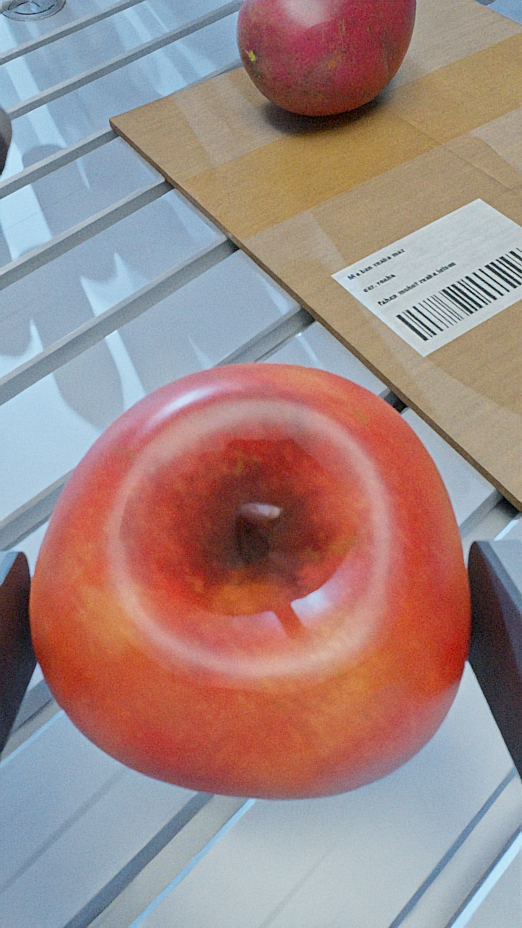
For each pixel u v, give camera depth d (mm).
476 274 260
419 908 164
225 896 156
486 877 160
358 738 93
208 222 289
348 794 167
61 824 166
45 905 157
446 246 269
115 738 98
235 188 294
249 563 104
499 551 109
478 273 260
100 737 100
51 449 227
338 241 273
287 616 93
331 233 276
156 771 100
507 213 279
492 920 152
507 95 327
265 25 273
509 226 274
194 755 94
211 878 158
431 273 261
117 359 248
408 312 250
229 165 303
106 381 242
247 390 104
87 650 93
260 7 272
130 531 96
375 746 95
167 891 158
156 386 240
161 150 311
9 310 264
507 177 292
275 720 90
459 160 300
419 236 273
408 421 228
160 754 96
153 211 294
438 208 282
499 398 227
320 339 250
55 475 221
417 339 243
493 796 166
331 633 90
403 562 94
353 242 272
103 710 95
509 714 100
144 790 169
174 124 323
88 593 93
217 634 91
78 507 101
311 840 162
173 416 102
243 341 251
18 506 215
